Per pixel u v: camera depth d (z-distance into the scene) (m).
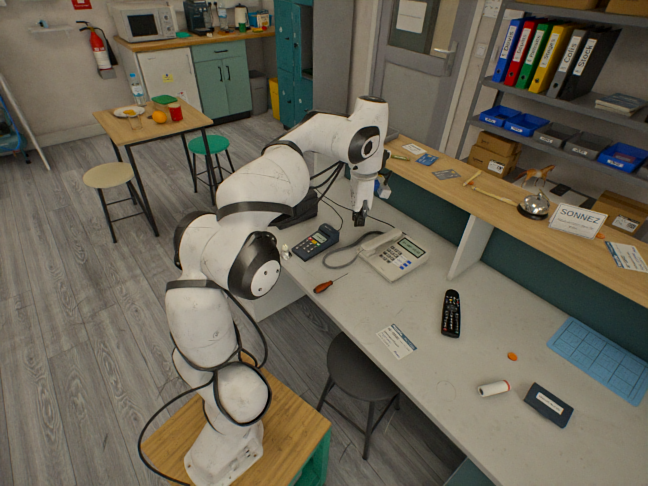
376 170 0.898
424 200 1.424
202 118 2.320
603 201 1.980
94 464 1.423
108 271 2.250
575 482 0.776
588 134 2.070
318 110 0.814
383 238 1.312
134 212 2.743
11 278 2.183
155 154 3.495
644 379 0.966
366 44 3.229
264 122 4.192
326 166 1.657
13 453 1.445
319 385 1.702
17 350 1.805
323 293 1.179
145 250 2.411
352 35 3.316
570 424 0.871
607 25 1.908
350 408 1.621
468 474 0.881
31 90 3.305
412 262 1.250
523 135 2.128
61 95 3.464
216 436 0.889
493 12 2.310
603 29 1.774
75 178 3.108
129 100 3.858
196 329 0.590
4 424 1.530
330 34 3.113
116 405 1.605
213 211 2.780
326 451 1.148
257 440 0.939
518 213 1.025
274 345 1.865
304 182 0.644
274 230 1.432
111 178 2.262
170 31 3.352
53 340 1.855
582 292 1.073
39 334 1.881
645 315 0.964
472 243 1.164
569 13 1.713
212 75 3.694
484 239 1.226
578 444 0.836
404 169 1.212
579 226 0.941
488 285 1.226
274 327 1.953
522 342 1.050
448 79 2.745
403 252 1.286
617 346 1.045
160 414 1.579
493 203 1.063
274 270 0.582
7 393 1.634
